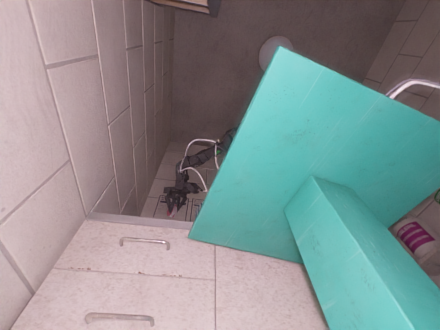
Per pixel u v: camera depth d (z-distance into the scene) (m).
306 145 0.348
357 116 0.320
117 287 0.473
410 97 1.468
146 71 1.080
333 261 0.282
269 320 0.467
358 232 0.281
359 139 0.343
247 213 0.438
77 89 0.520
